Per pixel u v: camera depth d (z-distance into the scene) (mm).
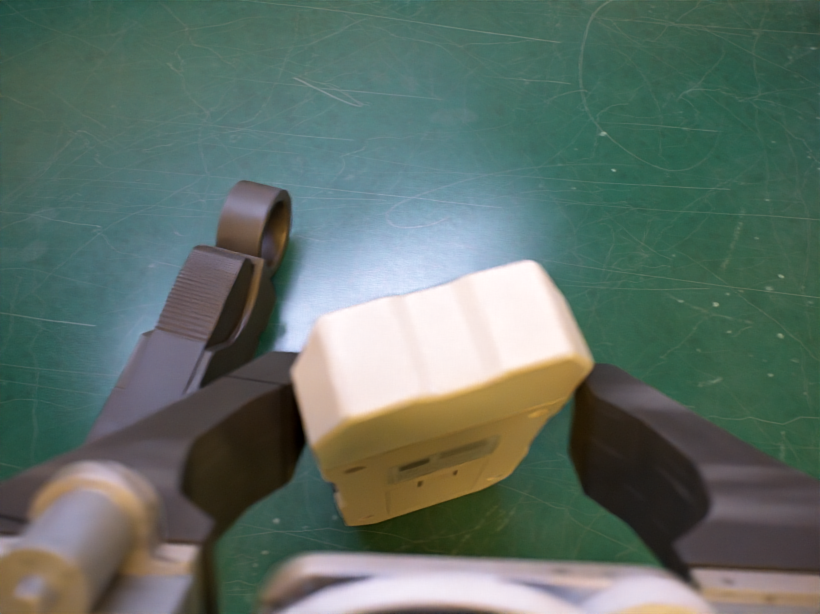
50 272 310
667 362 299
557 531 267
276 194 284
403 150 345
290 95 358
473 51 375
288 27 379
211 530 100
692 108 362
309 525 266
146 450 120
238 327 271
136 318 301
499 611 64
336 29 379
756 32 387
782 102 365
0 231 318
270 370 158
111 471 91
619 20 388
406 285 312
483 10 389
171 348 244
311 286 310
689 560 95
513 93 363
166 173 335
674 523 129
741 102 364
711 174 343
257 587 256
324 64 368
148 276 310
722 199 337
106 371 291
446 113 356
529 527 268
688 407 291
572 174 341
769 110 362
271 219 311
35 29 373
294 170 338
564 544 265
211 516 133
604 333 304
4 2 381
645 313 309
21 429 279
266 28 378
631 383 156
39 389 286
